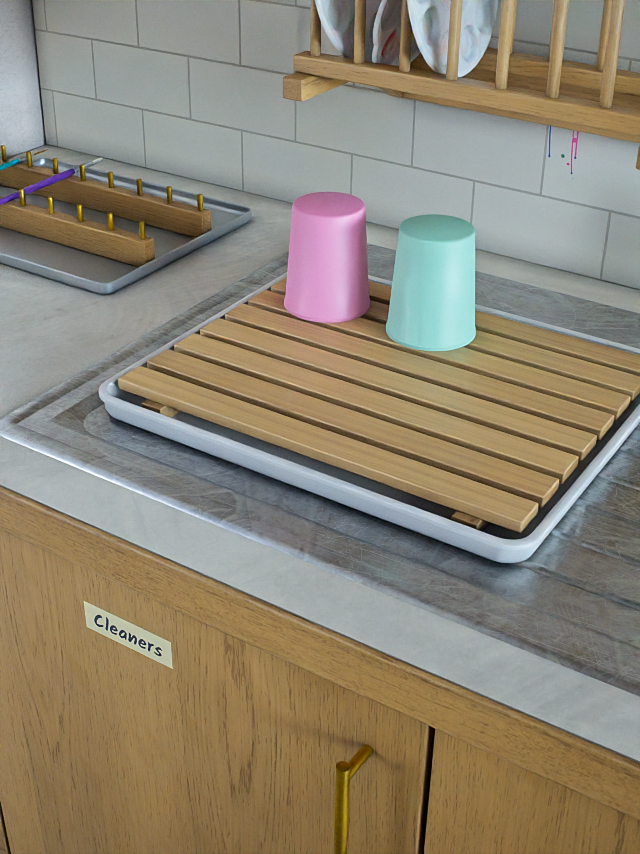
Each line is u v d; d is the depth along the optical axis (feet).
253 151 4.562
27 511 2.868
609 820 2.324
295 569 2.648
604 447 2.975
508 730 2.297
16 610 3.190
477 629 2.479
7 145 4.986
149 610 2.855
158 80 4.663
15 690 3.385
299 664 2.556
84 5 4.701
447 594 2.568
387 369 3.301
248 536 2.746
